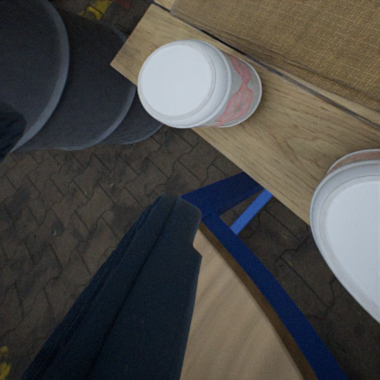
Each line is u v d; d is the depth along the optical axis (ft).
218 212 1.201
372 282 0.520
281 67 0.992
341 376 0.885
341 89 0.898
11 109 0.222
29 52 2.526
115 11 5.241
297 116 0.955
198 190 1.162
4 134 0.233
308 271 3.264
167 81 0.771
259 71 1.038
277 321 0.848
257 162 0.990
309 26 0.962
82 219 4.788
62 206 5.023
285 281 3.351
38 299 4.819
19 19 2.559
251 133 1.015
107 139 3.849
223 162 3.876
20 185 5.545
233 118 0.868
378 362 3.020
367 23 0.891
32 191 5.385
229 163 3.835
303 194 0.912
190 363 0.905
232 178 1.444
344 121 0.892
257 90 0.917
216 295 0.894
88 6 5.570
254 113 1.022
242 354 0.849
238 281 0.872
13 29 2.473
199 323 0.906
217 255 0.909
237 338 0.857
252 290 0.871
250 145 1.010
